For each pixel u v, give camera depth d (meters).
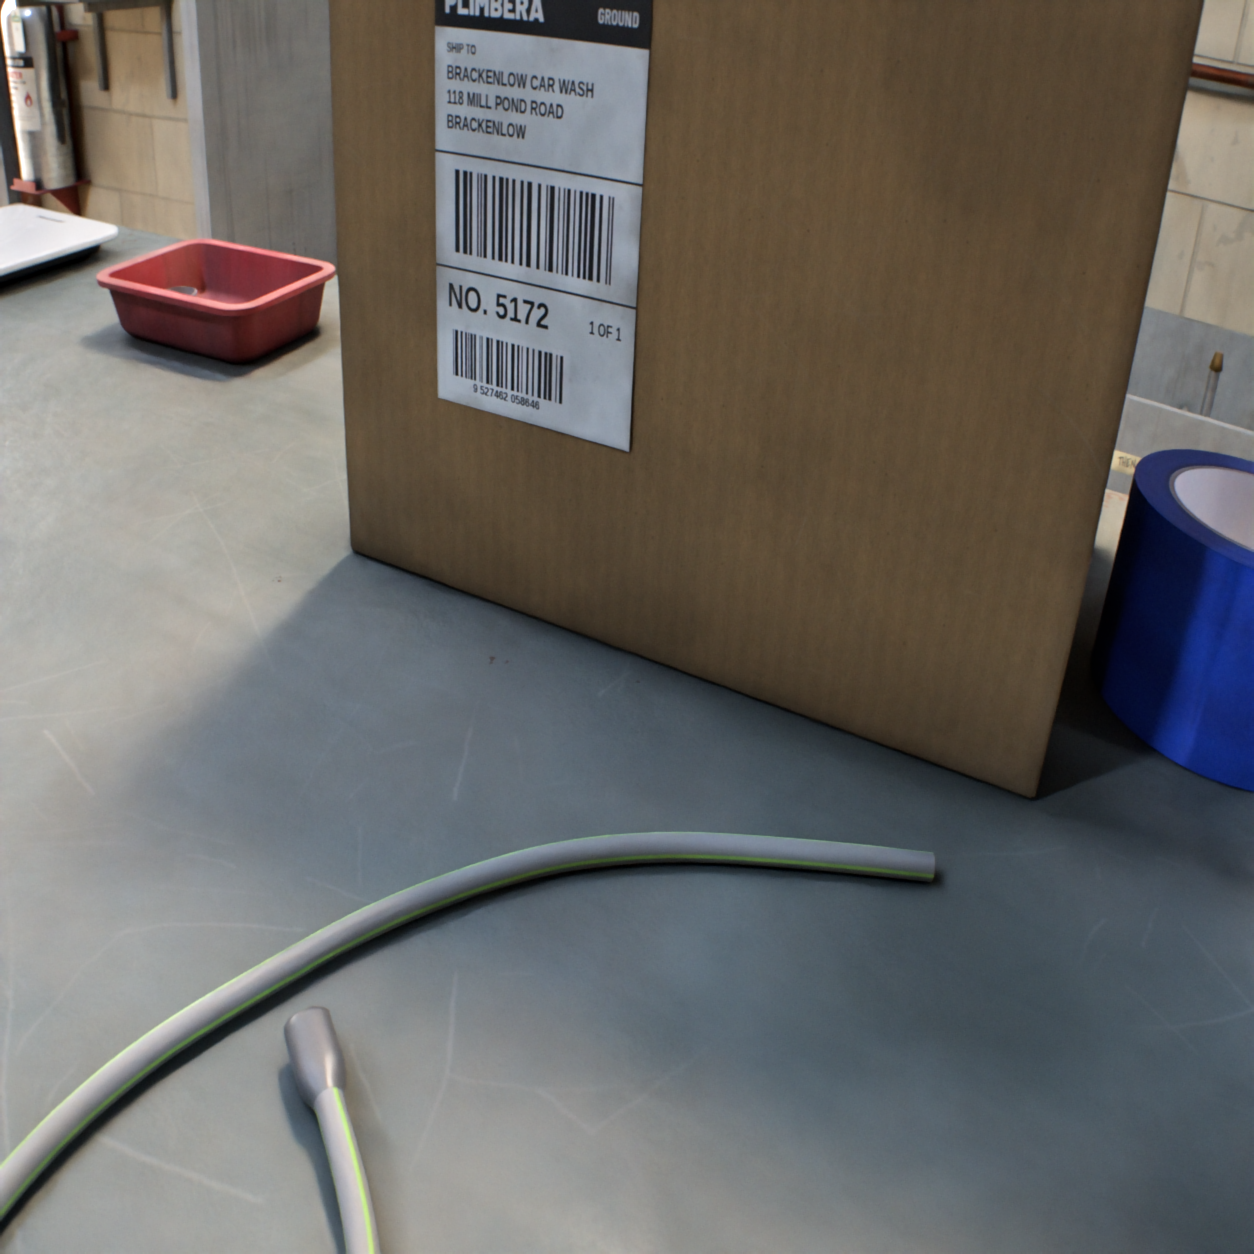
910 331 0.339
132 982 0.283
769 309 0.356
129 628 0.419
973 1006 0.301
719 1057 0.282
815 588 0.386
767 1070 0.280
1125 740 0.410
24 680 0.385
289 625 0.430
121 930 0.297
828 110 0.325
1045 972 0.313
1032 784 0.374
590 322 0.386
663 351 0.378
